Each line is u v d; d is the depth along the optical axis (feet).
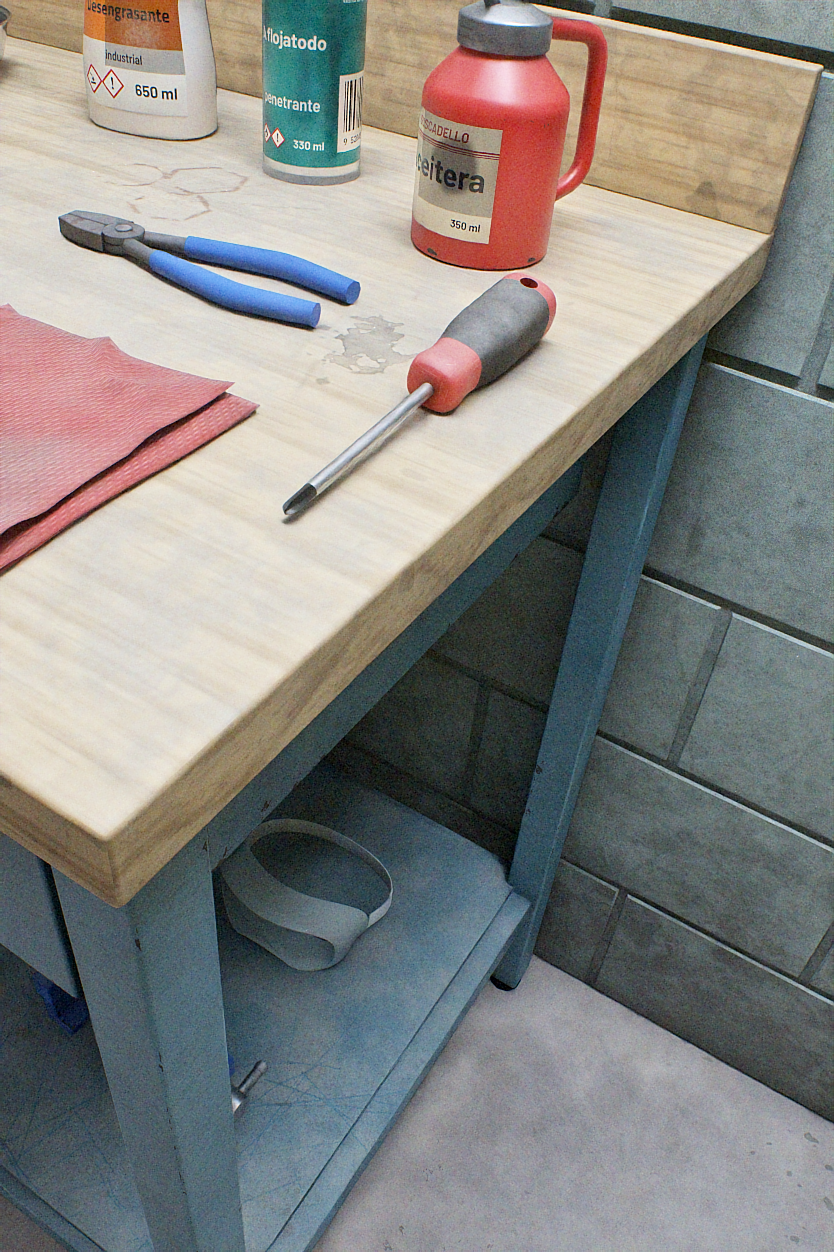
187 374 1.440
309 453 1.345
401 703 3.739
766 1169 3.564
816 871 3.102
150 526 1.198
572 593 3.040
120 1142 2.844
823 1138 3.662
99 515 1.206
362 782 3.939
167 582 1.123
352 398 1.465
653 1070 3.815
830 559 2.539
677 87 2.085
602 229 2.084
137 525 1.197
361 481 1.305
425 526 1.242
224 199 2.040
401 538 1.220
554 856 3.454
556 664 3.226
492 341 1.466
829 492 2.449
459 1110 3.646
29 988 3.168
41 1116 2.878
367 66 2.424
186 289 1.702
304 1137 2.899
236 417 1.378
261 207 2.022
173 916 1.182
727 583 2.736
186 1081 1.423
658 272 1.931
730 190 2.139
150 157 2.206
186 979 1.284
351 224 1.988
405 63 2.370
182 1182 1.589
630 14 2.129
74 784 0.903
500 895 3.576
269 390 1.464
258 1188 2.784
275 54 2.001
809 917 3.218
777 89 1.989
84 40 2.250
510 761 3.587
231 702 0.995
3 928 1.433
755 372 2.401
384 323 1.661
